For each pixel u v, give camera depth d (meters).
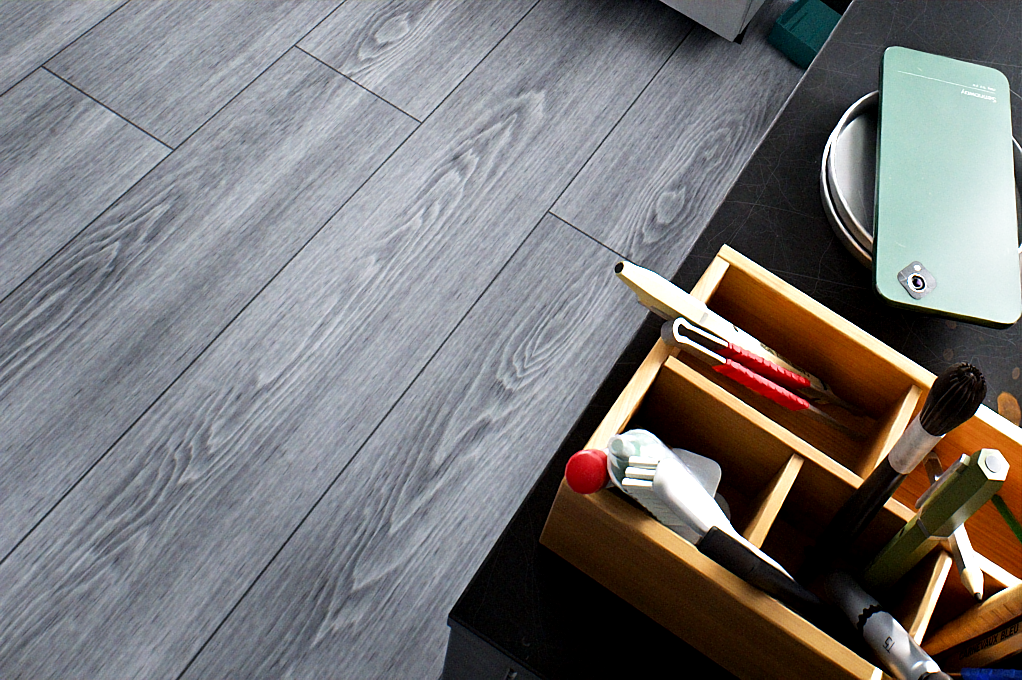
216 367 1.141
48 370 1.100
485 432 1.167
